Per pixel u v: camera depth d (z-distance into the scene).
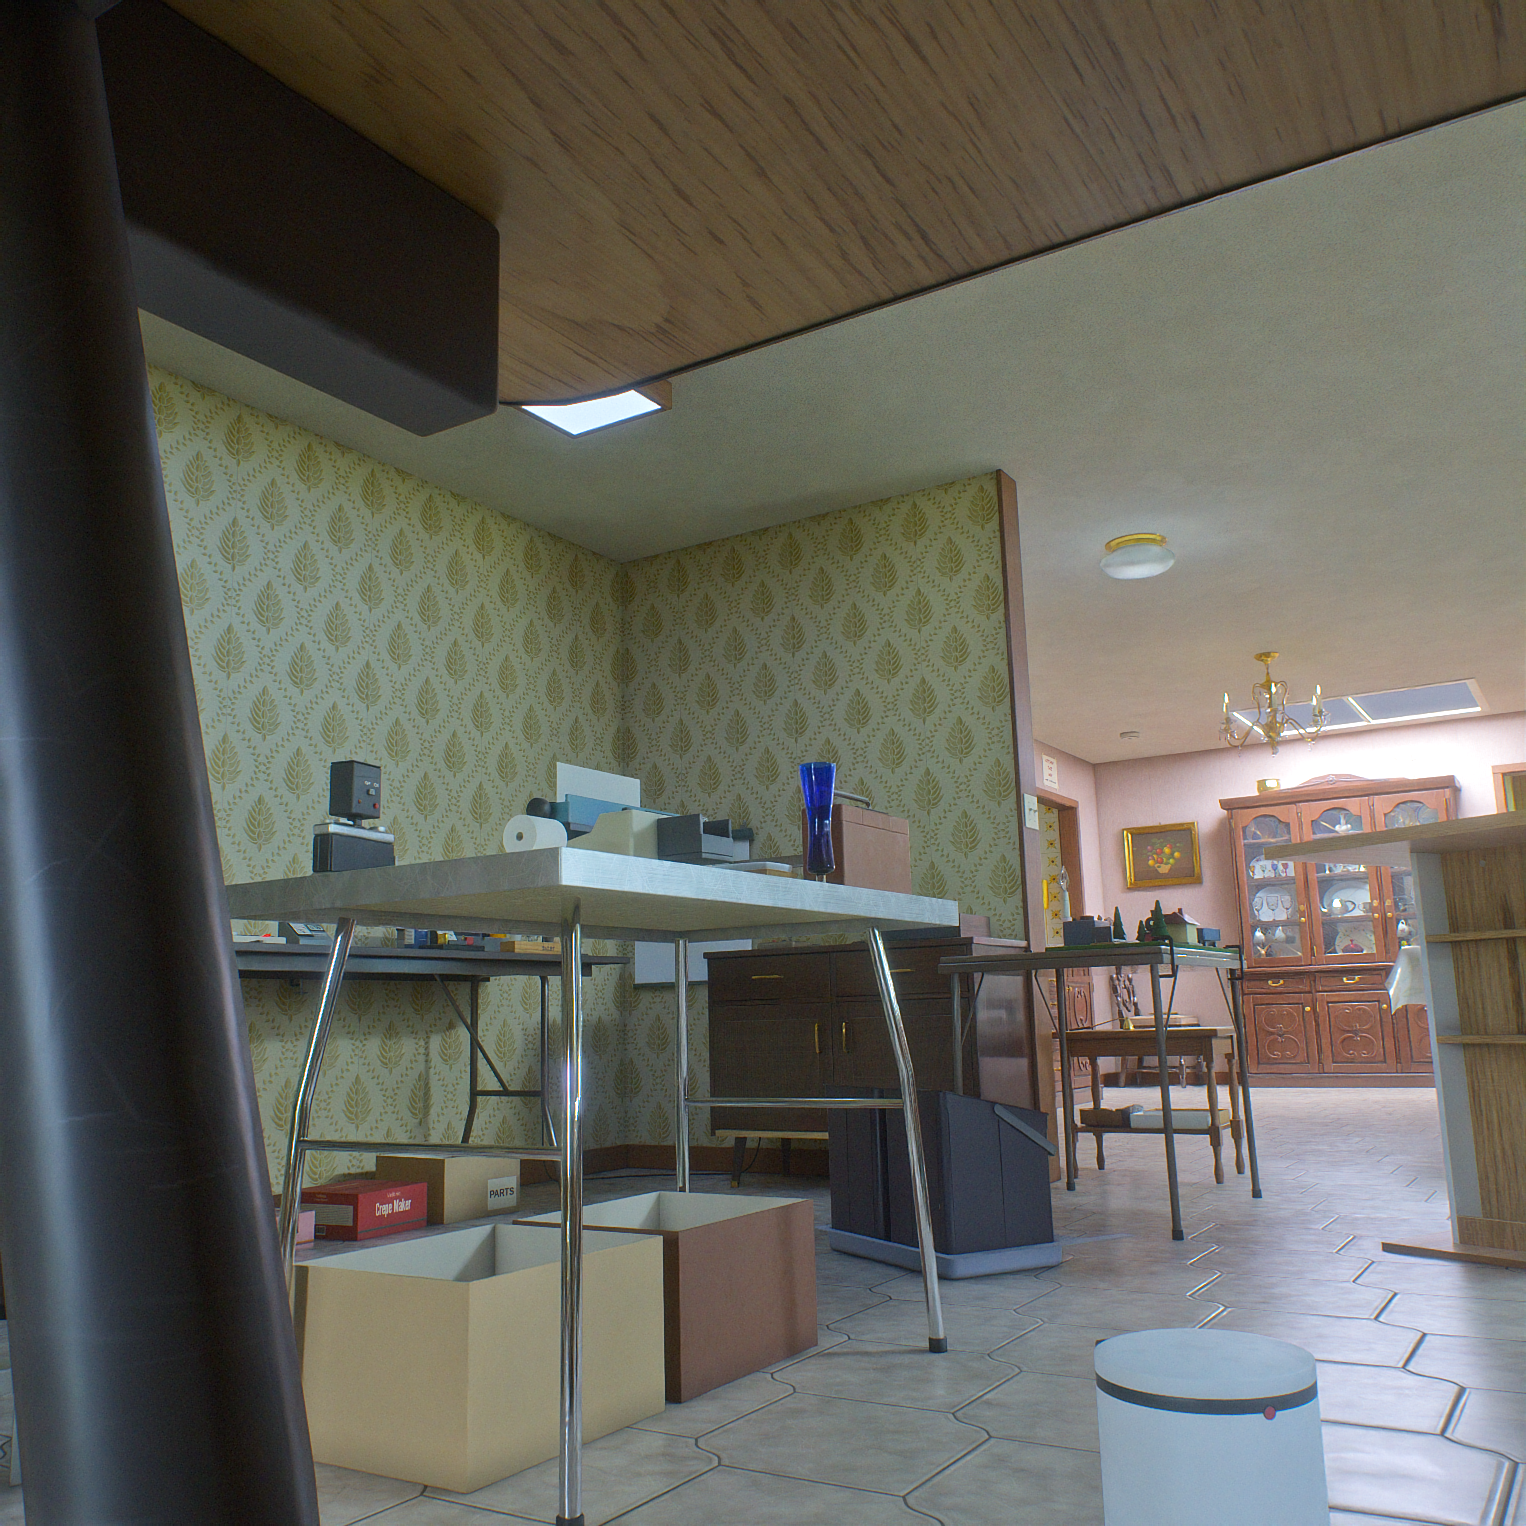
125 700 0.147
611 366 0.373
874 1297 2.726
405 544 4.713
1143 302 3.754
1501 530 5.655
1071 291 3.687
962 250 0.321
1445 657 7.724
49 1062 0.131
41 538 0.150
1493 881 3.134
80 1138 0.128
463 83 0.259
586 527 5.341
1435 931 3.190
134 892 0.139
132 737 0.146
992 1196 2.965
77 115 0.179
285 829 4.144
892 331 3.877
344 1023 4.245
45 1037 0.132
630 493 5.011
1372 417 4.530
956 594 4.908
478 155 0.281
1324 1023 9.192
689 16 0.244
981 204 0.303
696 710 5.447
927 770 4.871
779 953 4.554
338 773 1.905
